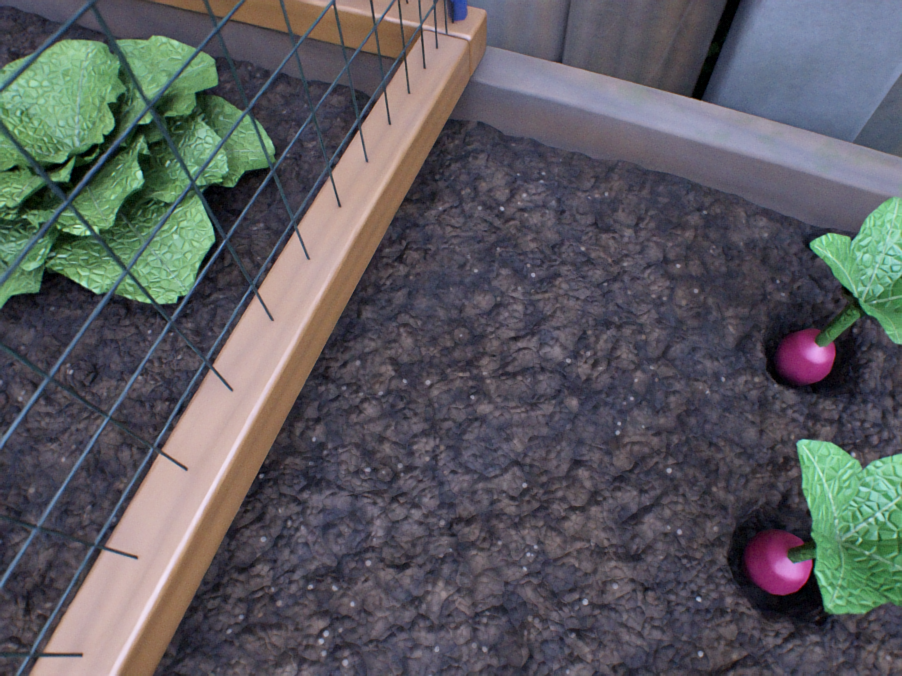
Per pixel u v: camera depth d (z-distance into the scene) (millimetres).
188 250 331
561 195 386
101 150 319
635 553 291
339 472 304
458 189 387
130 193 308
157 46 365
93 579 213
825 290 358
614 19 426
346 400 321
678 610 279
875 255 287
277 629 271
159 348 339
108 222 305
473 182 392
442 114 346
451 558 284
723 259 365
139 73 341
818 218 381
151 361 334
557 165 403
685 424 317
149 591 212
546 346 336
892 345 343
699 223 376
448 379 330
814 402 329
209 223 333
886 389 331
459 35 353
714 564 291
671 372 330
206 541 234
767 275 365
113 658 202
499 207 381
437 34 353
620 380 328
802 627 275
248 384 250
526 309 350
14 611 269
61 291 353
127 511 225
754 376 336
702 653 271
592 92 379
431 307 350
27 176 312
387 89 331
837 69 362
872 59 349
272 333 261
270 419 257
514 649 270
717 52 844
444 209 384
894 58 344
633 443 315
